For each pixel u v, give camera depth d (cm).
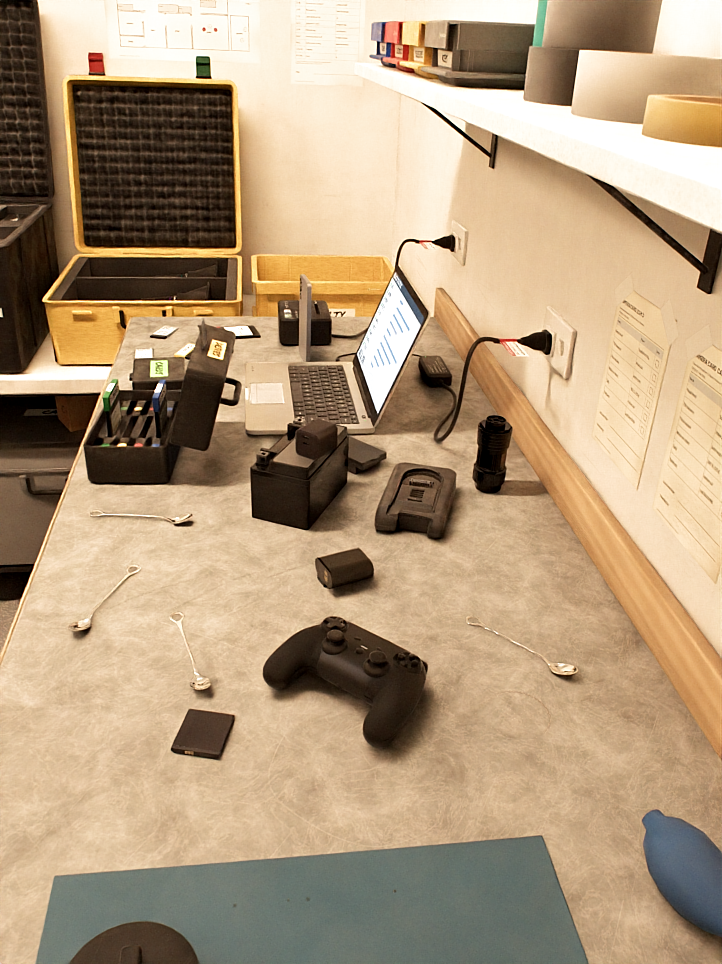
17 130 222.4
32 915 61.3
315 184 250.0
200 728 77.7
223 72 231.9
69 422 218.8
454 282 183.2
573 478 112.0
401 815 70.7
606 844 68.9
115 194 231.0
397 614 95.2
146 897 62.8
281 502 109.3
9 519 219.3
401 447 133.3
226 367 116.2
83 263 223.9
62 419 223.5
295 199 251.4
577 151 52.4
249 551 105.3
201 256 234.8
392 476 117.3
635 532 98.7
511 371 144.6
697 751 78.4
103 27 222.8
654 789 74.2
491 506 117.8
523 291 137.0
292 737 78.0
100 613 93.1
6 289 184.5
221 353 119.7
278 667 81.5
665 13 88.0
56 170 238.8
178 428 115.0
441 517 108.1
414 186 224.3
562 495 116.1
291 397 146.0
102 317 195.1
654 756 77.7
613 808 72.2
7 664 85.1
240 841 67.8
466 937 61.0
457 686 85.1
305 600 96.8
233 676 85.0
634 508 98.8
